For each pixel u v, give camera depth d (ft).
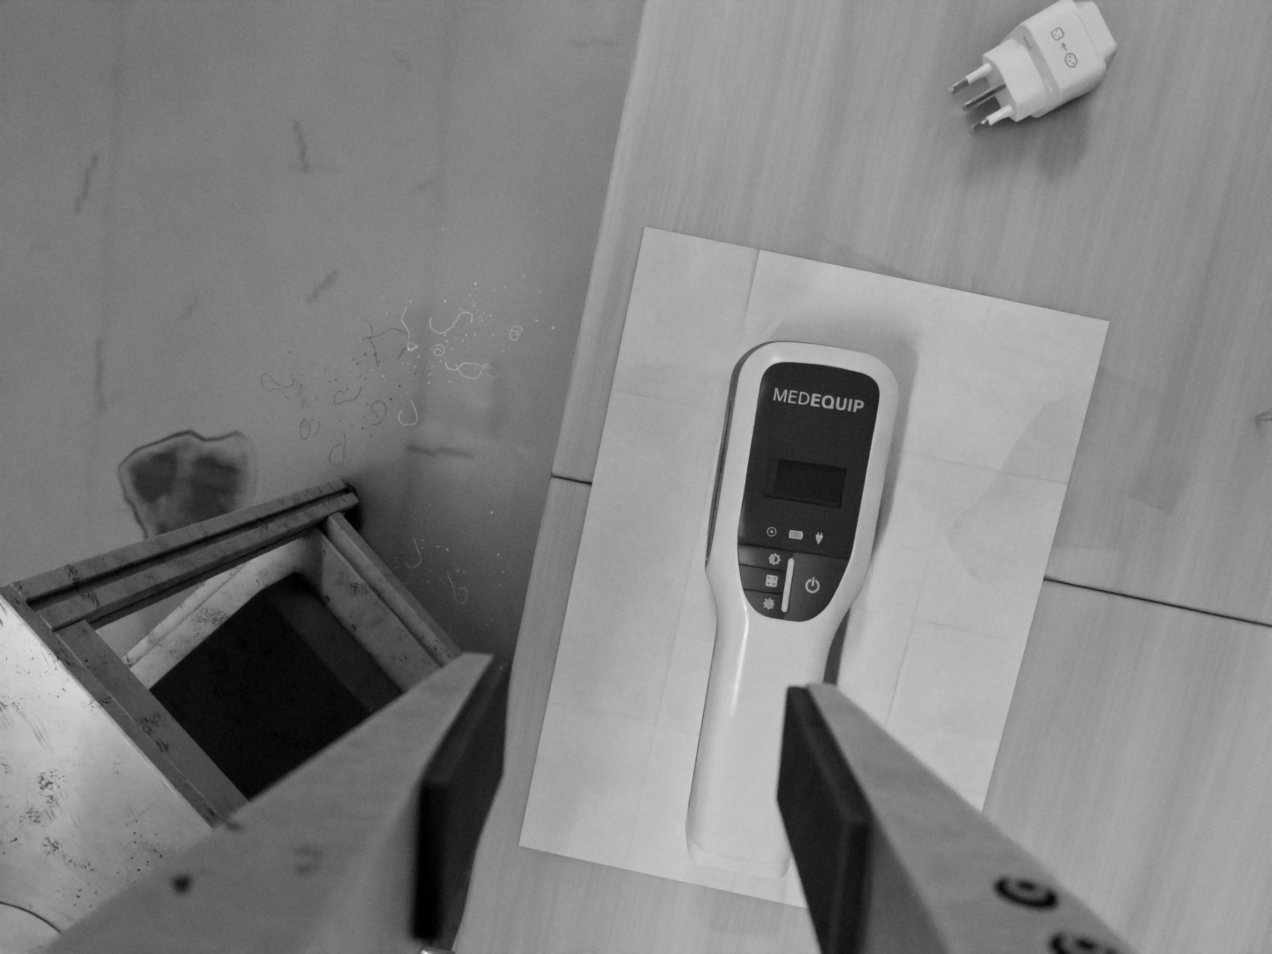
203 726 3.449
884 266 1.419
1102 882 1.503
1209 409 1.418
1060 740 1.482
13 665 1.946
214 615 3.749
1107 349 1.416
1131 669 1.465
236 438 4.172
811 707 0.315
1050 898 0.193
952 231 1.409
